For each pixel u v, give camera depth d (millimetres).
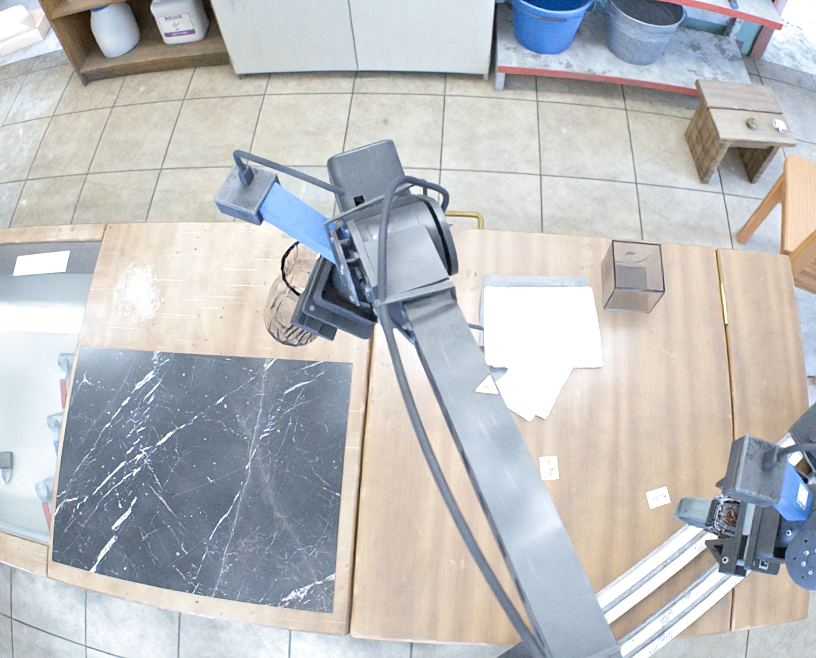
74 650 1607
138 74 2362
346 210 503
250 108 2261
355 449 906
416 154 2168
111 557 849
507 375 927
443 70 2225
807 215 1545
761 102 1896
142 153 2211
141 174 2177
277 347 960
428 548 858
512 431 358
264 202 526
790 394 919
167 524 868
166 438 911
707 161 2040
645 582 799
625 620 815
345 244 492
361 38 2085
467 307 976
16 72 2456
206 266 1008
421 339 399
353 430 916
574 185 2119
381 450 905
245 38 2077
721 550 539
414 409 352
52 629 1626
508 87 2270
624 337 956
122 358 955
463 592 837
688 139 2167
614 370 939
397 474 894
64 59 2446
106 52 2243
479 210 2088
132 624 1650
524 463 347
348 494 885
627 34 1994
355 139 2196
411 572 847
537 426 913
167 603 830
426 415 922
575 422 914
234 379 941
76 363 956
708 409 915
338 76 2302
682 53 2170
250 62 2200
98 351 960
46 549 851
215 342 964
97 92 2344
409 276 413
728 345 953
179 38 2247
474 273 995
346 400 928
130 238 1031
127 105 2306
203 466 897
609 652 282
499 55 2149
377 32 2055
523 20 2021
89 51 2310
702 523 587
